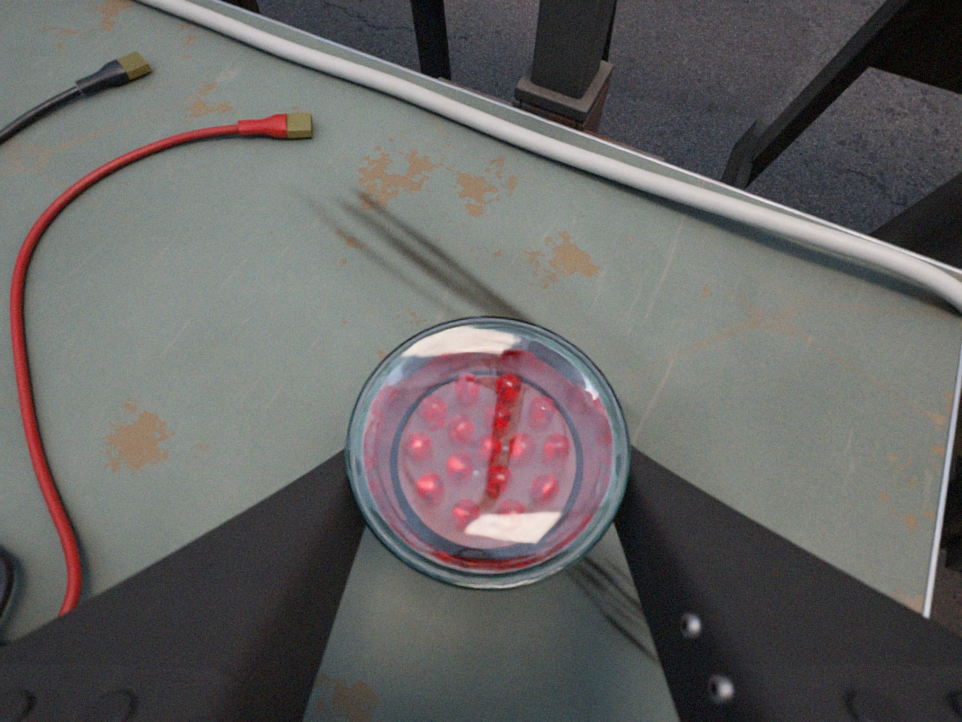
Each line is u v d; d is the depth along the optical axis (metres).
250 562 0.078
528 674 0.137
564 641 0.140
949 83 0.710
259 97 0.214
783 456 0.161
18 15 0.230
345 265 0.184
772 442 0.163
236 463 0.156
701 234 0.193
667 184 0.191
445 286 0.182
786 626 0.065
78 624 0.066
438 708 0.133
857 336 0.178
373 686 0.135
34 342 0.170
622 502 0.111
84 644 0.063
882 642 0.062
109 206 0.191
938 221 0.383
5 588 0.134
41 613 0.139
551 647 0.139
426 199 0.196
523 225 0.193
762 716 0.056
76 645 0.062
